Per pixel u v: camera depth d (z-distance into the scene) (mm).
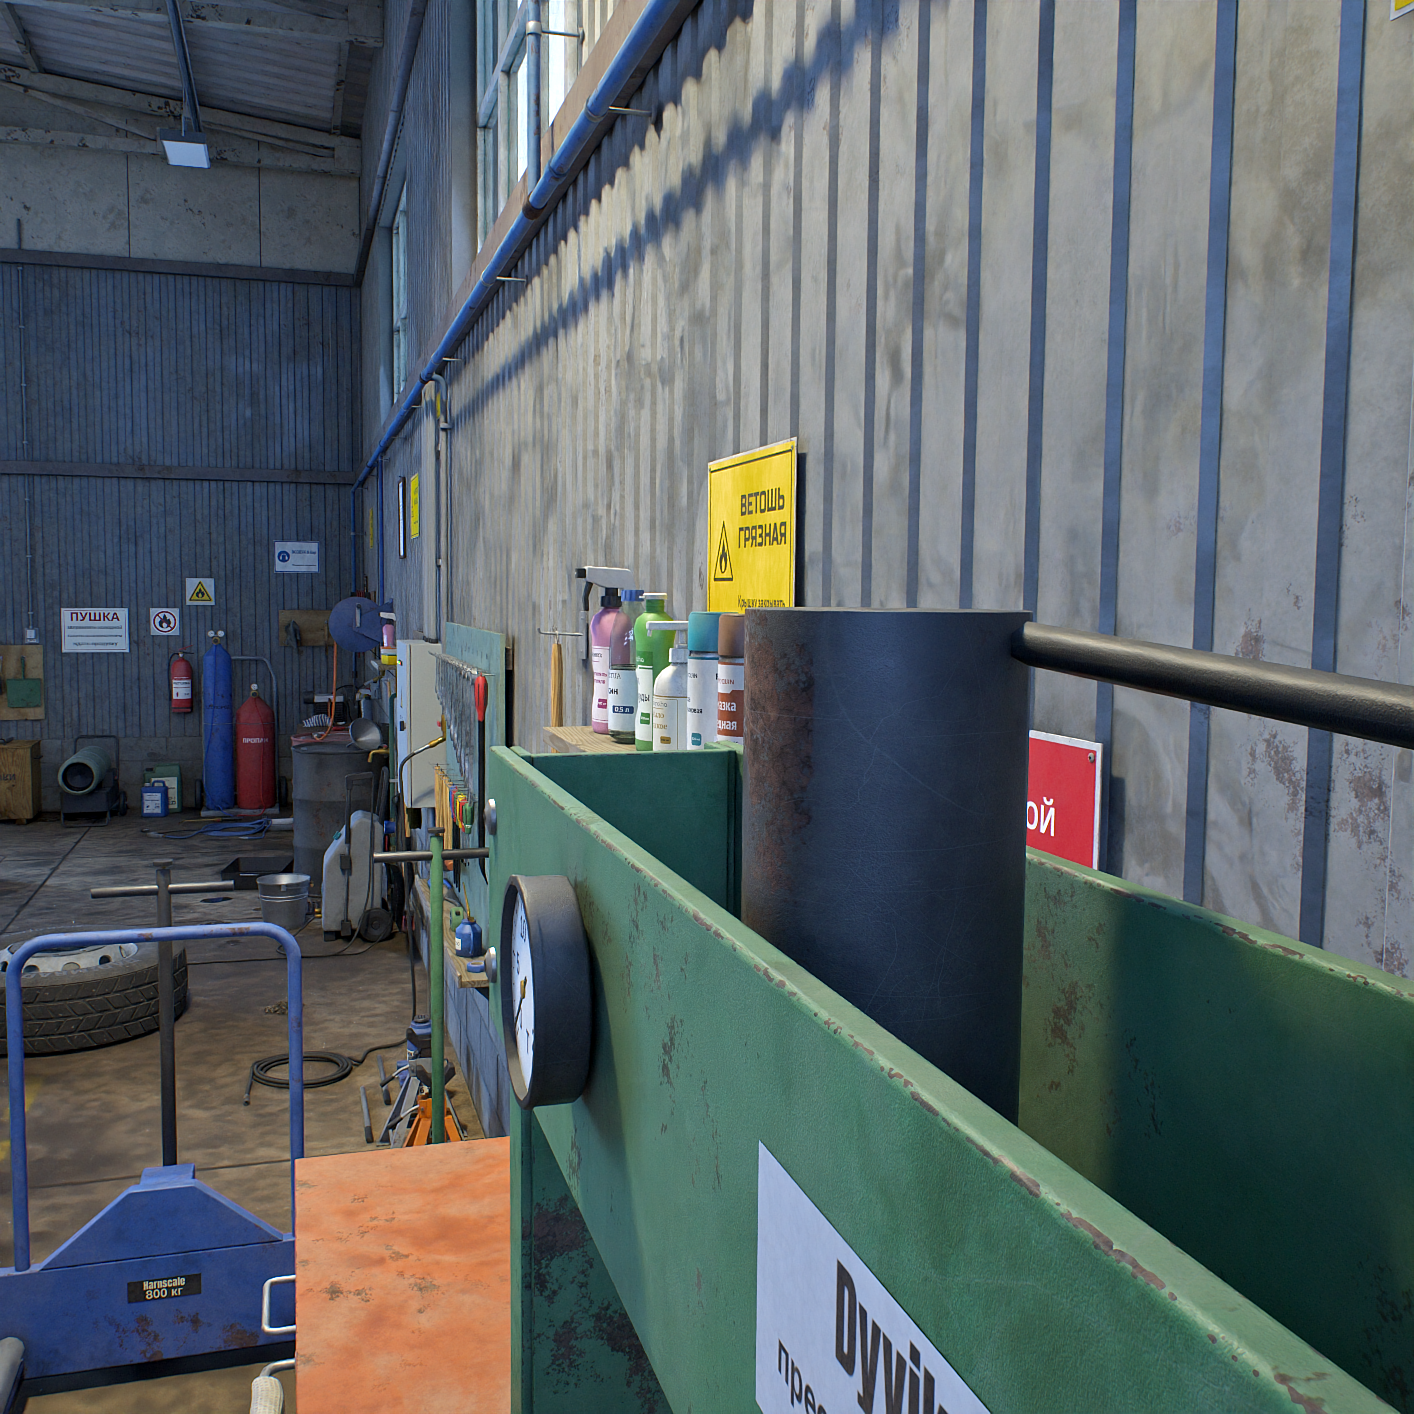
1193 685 350
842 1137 297
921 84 1332
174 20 8089
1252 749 893
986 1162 235
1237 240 900
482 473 4412
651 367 2330
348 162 11026
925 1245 259
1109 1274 200
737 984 367
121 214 10895
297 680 11576
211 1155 4430
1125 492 1025
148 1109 4814
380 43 8422
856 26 1473
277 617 11490
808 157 1636
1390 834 772
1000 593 1192
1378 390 785
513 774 737
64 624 11013
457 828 4502
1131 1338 195
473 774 4388
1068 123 1092
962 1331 245
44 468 10829
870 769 415
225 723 10994
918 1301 262
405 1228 1945
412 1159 2180
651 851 811
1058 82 1105
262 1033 5646
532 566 3551
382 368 9366
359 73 9993
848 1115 294
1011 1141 238
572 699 3038
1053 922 484
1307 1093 363
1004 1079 441
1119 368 1027
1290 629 846
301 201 11277
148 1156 4418
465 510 4858
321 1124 4695
